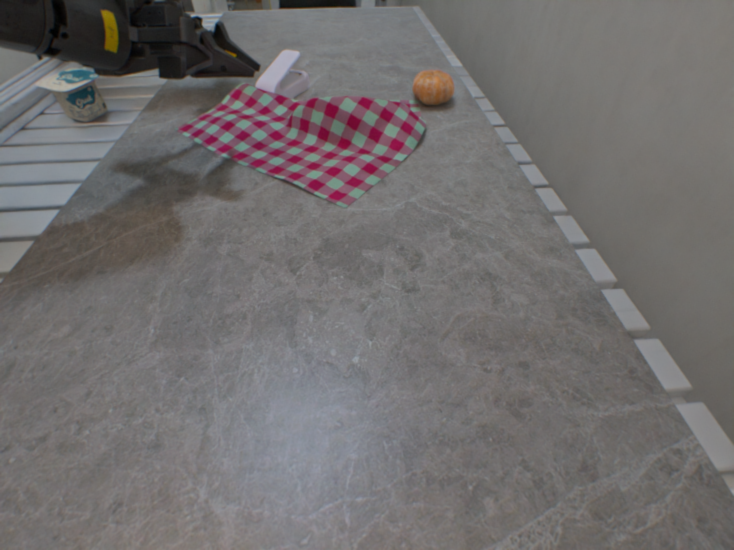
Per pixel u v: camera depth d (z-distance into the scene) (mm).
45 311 287
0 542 185
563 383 244
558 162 613
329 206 377
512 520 191
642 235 449
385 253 329
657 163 420
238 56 560
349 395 239
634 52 440
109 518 193
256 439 221
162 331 274
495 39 811
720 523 189
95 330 275
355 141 454
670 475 205
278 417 230
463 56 1016
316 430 224
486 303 290
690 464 209
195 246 337
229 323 279
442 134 482
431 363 255
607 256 513
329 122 449
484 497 199
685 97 380
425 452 215
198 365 255
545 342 265
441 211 370
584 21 523
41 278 311
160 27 303
